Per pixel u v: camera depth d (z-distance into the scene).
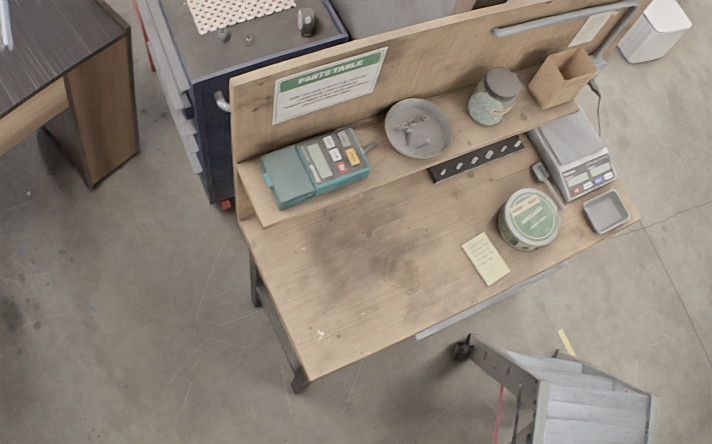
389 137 1.281
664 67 3.208
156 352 2.203
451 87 1.348
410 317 1.495
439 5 1.241
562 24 1.281
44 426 2.013
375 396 2.295
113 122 2.129
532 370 1.884
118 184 2.404
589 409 1.639
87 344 2.159
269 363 2.269
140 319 2.234
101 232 2.321
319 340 1.436
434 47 1.136
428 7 1.284
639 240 2.753
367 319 1.474
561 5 1.189
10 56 1.651
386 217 1.576
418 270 1.541
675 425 2.456
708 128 3.114
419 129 1.303
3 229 2.241
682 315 2.657
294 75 1.004
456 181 1.649
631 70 3.138
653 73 3.169
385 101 1.265
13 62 1.645
